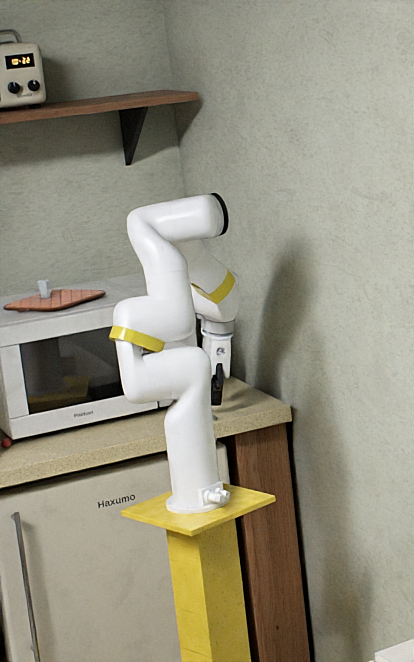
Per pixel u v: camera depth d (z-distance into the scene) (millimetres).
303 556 3673
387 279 3013
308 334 3414
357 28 2943
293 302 3459
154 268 2927
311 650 3733
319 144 3189
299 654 3679
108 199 3895
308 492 3574
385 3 2825
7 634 3332
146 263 2937
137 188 3927
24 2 3726
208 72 3686
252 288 3671
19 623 3322
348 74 3012
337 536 3464
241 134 3565
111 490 3378
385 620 3305
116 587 3416
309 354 3428
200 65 3725
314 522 3573
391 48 2834
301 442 3560
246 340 3766
